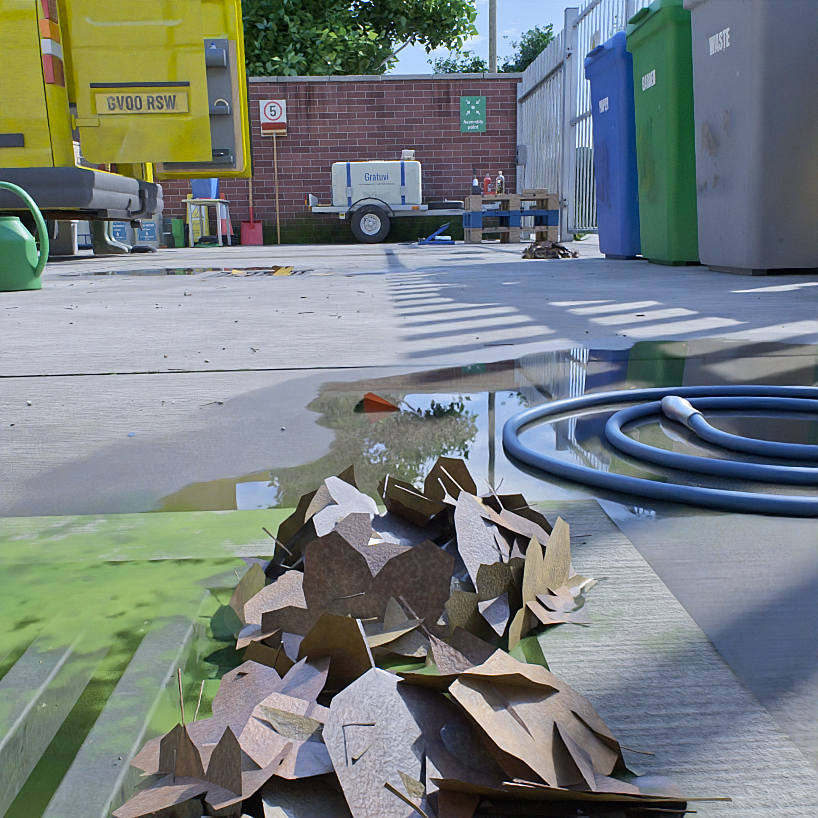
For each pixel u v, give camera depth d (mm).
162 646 295
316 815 176
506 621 285
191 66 4530
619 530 395
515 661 221
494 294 1793
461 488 334
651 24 2667
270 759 181
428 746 198
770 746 230
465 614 282
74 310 1633
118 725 248
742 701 252
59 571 358
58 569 361
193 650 309
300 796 179
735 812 205
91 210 5865
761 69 2051
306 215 9657
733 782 215
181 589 337
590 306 1482
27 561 370
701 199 2449
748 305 1437
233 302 1737
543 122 8249
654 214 2878
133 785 233
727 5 2156
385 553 306
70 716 388
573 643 289
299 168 9535
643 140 2926
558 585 320
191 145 4625
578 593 327
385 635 276
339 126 9444
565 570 325
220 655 362
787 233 2161
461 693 201
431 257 4170
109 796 217
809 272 2304
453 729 203
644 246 3036
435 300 1677
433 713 205
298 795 179
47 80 4341
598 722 223
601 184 3504
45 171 4435
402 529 334
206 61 5740
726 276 2214
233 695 215
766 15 2014
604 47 3211
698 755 227
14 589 341
